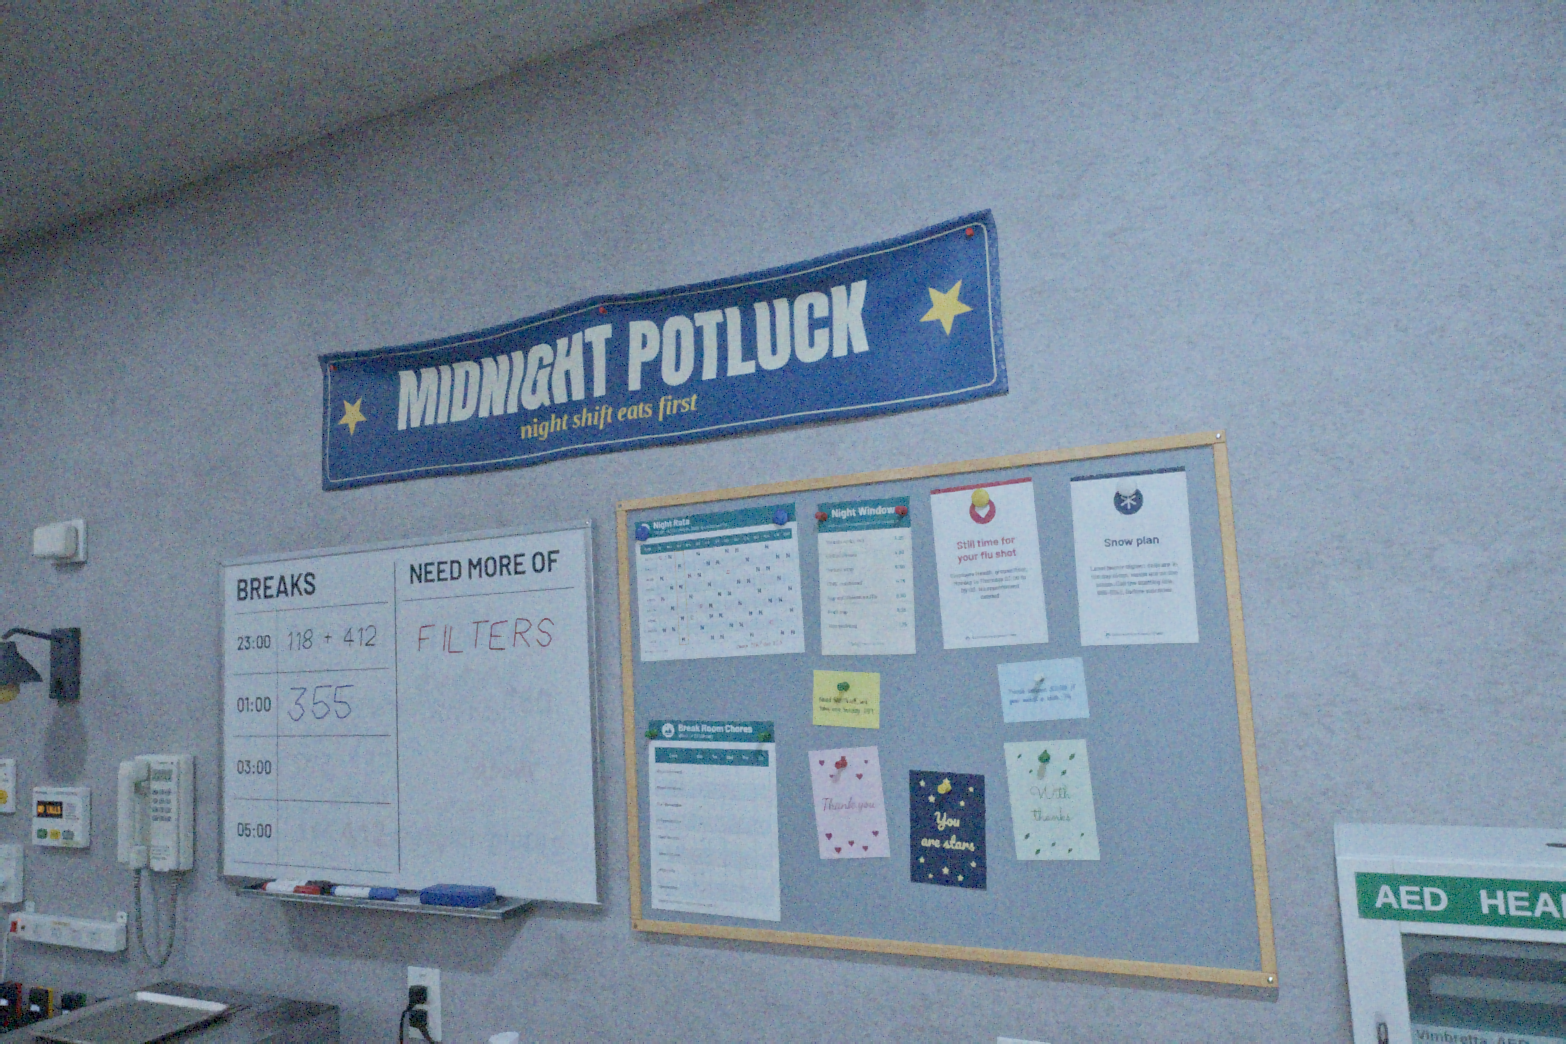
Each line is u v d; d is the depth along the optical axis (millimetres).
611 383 1726
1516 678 1173
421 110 1963
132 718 2206
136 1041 1593
